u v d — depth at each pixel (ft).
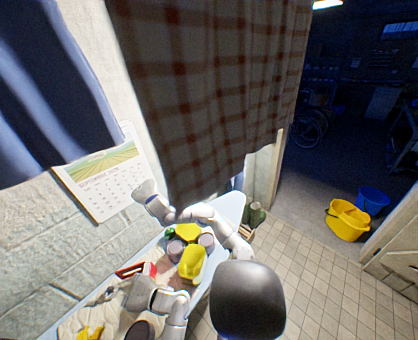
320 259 4.748
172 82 0.430
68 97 0.980
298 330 3.562
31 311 1.748
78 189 1.710
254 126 0.928
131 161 2.065
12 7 0.743
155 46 0.373
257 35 0.663
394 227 3.597
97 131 1.118
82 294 2.138
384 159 8.799
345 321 3.648
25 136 0.887
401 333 3.459
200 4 0.390
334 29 14.049
